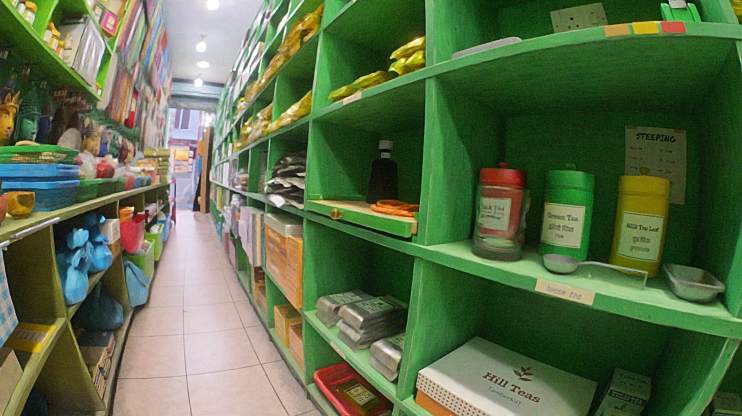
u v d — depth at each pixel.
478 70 0.331
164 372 0.738
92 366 0.454
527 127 0.489
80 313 0.680
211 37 3.314
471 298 0.506
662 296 0.145
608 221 0.351
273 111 1.084
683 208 0.224
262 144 1.311
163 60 3.118
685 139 0.213
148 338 0.912
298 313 1.078
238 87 2.181
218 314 1.324
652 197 0.201
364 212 0.511
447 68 0.351
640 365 0.246
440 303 0.438
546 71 0.283
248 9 2.725
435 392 0.371
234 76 2.607
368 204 0.720
